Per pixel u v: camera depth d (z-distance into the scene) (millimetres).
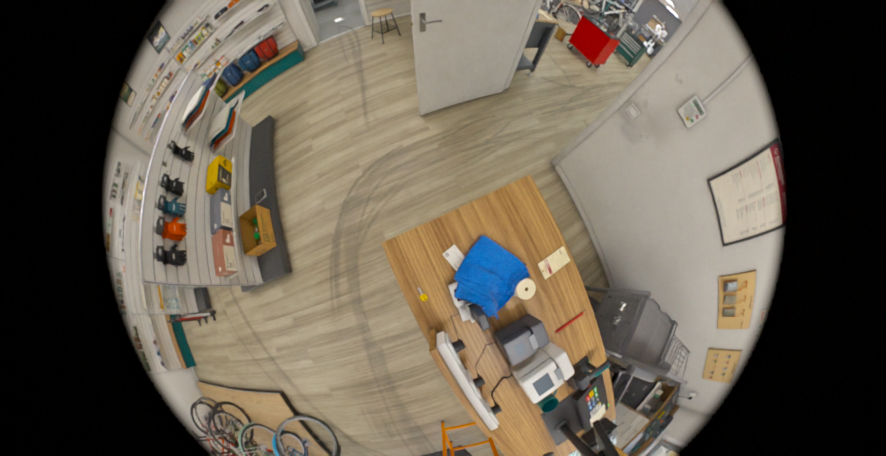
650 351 599
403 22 2529
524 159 1850
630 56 2575
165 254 321
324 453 728
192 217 672
